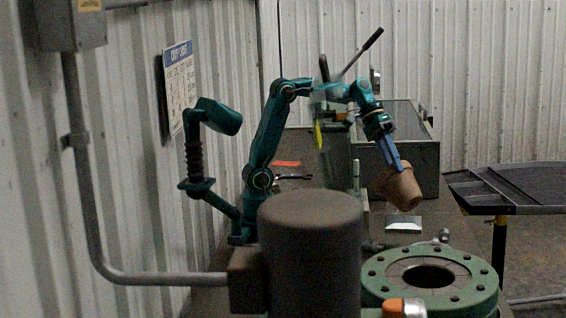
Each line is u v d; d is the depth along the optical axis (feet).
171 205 4.469
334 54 12.504
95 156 3.084
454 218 5.808
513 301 9.163
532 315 9.175
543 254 11.153
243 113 7.610
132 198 3.635
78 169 2.644
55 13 2.326
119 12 3.462
